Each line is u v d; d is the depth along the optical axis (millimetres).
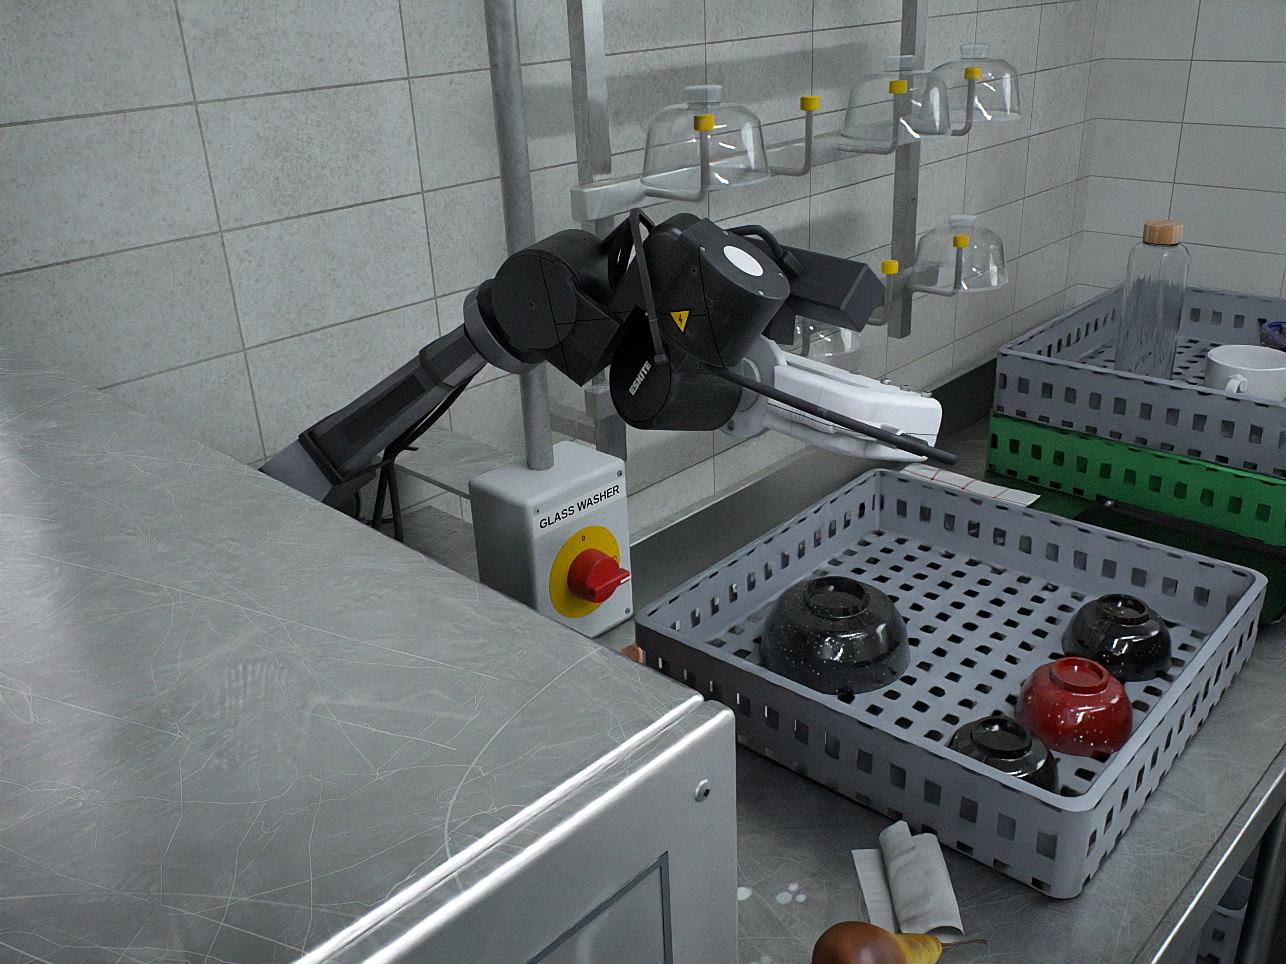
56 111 815
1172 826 1035
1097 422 1595
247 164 927
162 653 381
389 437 693
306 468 716
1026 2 1751
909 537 1540
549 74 1125
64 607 412
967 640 1311
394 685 358
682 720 335
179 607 409
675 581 1451
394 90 1006
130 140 857
